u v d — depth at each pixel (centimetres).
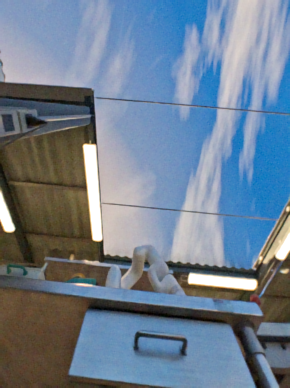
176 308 44.0
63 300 45.3
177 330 41.8
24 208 270.2
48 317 48.4
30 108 77.3
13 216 262.2
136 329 41.4
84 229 280.8
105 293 45.8
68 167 233.8
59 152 221.8
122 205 252.3
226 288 328.0
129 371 34.5
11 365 59.7
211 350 38.6
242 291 328.9
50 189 251.8
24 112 66.1
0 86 179.2
